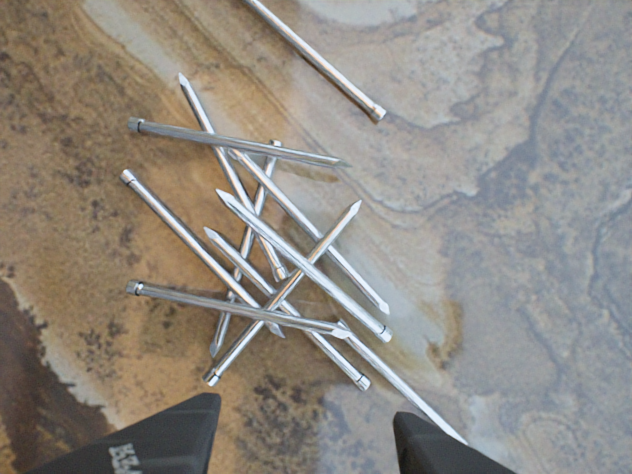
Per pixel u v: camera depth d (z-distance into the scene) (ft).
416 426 0.324
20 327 0.478
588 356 0.490
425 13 0.485
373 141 0.485
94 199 0.479
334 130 0.484
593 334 0.490
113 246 0.479
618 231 0.491
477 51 0.487
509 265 0.488
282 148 0.434
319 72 0.483
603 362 0.491
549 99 0.488
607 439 0.491
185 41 0.480
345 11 0.484
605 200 0.490
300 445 0.484
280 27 0.472
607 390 0.491
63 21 0.478
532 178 0.488
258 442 0.483
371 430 0.486
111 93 0.479
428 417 0.476
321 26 0.483
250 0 0.471
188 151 0.481
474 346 0.488
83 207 0.479
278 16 0.482
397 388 0.475
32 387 0.478
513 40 0.487
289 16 0.482
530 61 0.488
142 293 0.465
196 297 0.453
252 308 0.440
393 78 0.485
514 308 0.488
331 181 0.484
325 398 0.485
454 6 0.486
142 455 0.242
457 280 0.487
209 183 0.481
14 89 0.477
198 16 0.480
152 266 0.480
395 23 0.485
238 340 0.448
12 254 0.477
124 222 0.480
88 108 0.478
